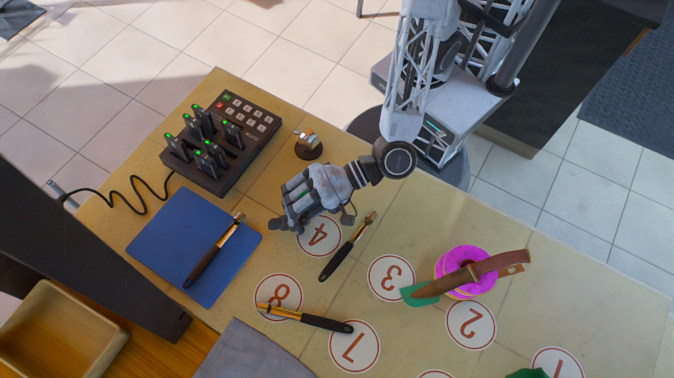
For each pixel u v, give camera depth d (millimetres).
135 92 2401
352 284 934
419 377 851
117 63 2496
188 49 2552
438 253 969
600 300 925
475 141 2281
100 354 807
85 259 494
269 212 1009
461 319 903
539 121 2006
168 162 1017
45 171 2166
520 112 2025
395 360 865
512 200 2125
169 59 2515
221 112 1099
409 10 794
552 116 1946
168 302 747
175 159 1018
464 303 918
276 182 1046
